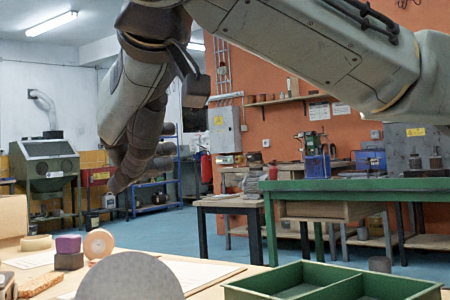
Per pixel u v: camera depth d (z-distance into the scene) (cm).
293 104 549.9
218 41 627.3
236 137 589.9
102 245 112.0
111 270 57.5
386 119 43.5
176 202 912.7
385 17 40.6
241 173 509.3
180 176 920.4
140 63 43.2
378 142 480.1
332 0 39.7
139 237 640.5
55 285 92.8
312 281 79.3
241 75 601.9
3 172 719.9
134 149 47.8
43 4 603.4
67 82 822.1
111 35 782.8
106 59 810.5
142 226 736.5
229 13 37.5
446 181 220.0
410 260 420.5
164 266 60.5
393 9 477.8
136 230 701.8
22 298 85.5
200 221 321.8
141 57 41.8
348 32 38.3
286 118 555.3
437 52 42.2
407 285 66.5
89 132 840.9
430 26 453.7
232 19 37.9
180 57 39.7
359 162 432.7
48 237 133.1
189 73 34.9
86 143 833.7
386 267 278.8
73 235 106.7
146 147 47.5
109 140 48.3
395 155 404.5
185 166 998.3
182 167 991.8
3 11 619.1
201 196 942.9
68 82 823.5
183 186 986.9
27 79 770.0
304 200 281.2
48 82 796.2
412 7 465.6
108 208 784.2
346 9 40.0
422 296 60.3
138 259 59.7
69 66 829.0
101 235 112.2
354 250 473.8
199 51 961.8
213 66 633.7
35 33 707.2
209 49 639.7
